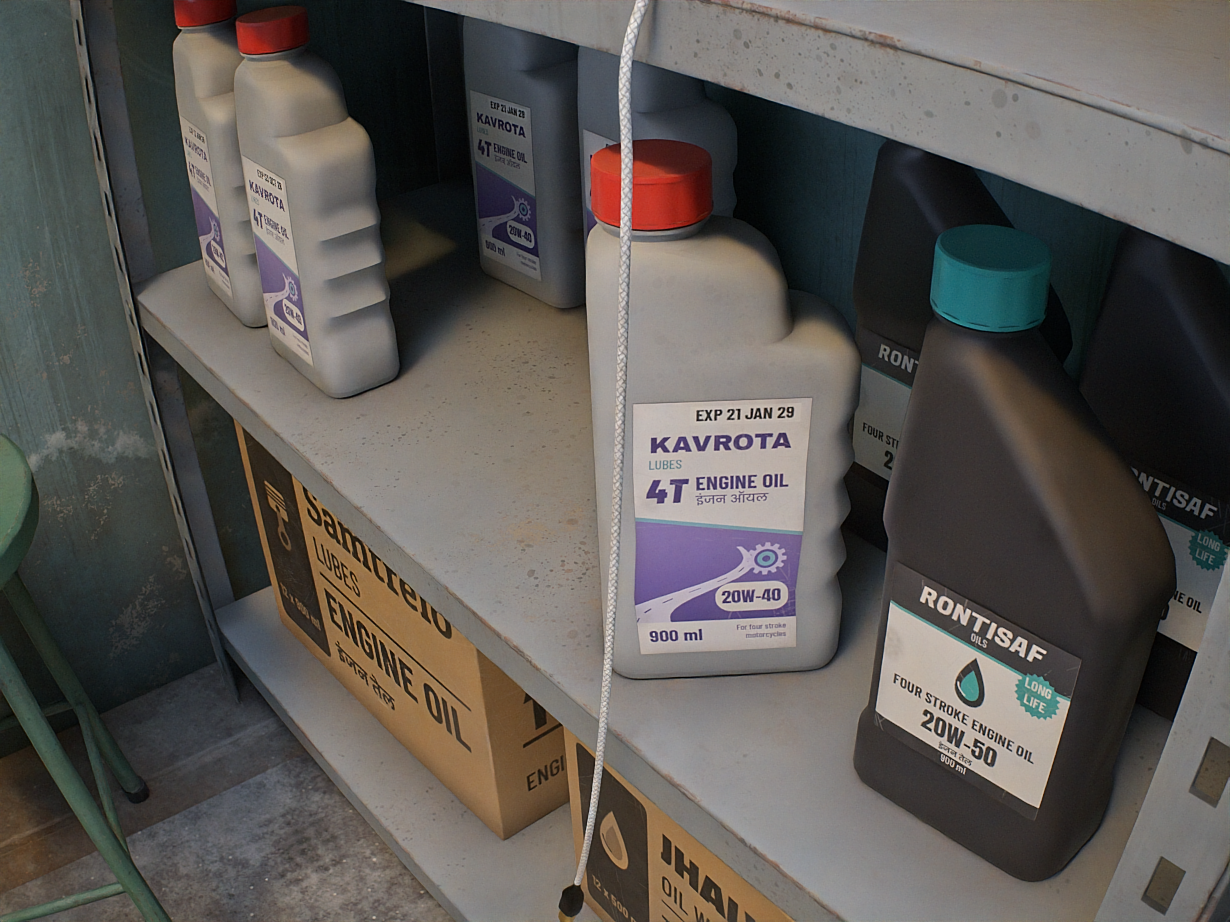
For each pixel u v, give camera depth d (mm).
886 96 311
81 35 880
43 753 772
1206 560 499
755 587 564
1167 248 475
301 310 815
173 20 988
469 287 977
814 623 576
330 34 1090
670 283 487
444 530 707
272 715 1221
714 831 528
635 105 764
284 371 873
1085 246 690
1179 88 270
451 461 767
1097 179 269
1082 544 398
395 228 1087
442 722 950
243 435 1063
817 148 837
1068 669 416
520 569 674
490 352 884
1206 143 242
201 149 882
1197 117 250
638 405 513
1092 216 678
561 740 950
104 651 1193
